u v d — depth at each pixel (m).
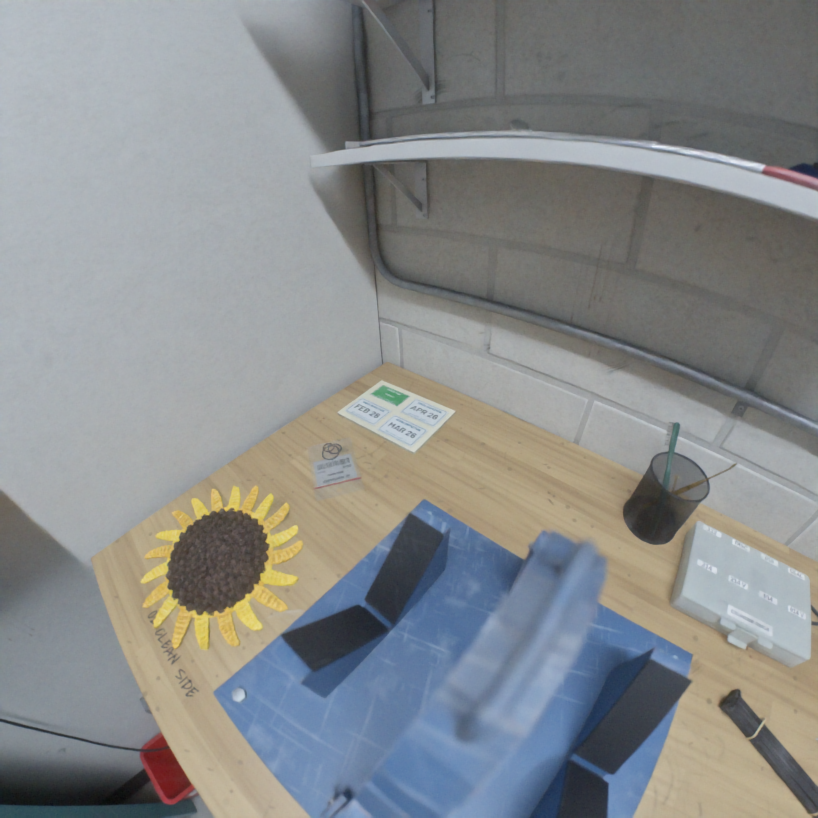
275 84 0.374
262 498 0.508
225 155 0.381
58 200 0.257
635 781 0.192
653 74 0.237
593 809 0.158
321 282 0.602
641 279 0.377
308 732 0.259
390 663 0.315
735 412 0.356
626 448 0.506
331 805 0.189
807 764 0.147
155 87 0.272
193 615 0.356
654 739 0.218
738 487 0.391
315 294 0.604
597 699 0.260
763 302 0.281
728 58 0.179
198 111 0.325
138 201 0.328
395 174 0.533
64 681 0.415
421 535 0.337
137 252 0.354
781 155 0.197
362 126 0.494
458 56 0.354
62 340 0.320
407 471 0.543
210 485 0.529
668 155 0.196
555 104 0.326
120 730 0.546
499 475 0.526
